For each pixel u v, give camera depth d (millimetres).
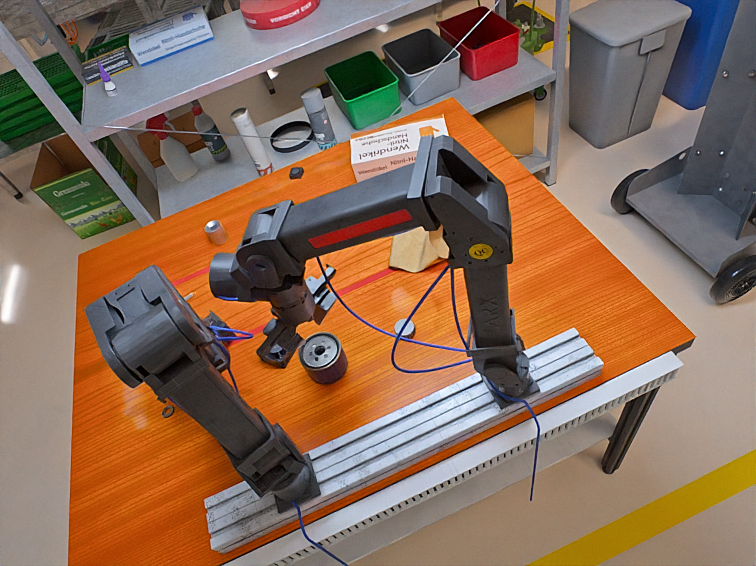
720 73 1418
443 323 954
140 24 3892
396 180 500
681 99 2217
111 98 1397
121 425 967
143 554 804
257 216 590
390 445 788
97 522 855
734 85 1432
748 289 1580
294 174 1321
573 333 839
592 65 1944
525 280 974
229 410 602
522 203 1101
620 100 1991
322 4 1484
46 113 2882
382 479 798
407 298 1008
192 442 911
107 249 1316
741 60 1375
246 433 640
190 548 795
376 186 512
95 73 1468
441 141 493
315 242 551
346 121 1794
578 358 810
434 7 3088
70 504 886
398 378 903
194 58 1441
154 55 1472
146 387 1010
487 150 1235
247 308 1083
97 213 2498
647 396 998
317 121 1620
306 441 866
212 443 901
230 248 1214
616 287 922
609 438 1257
